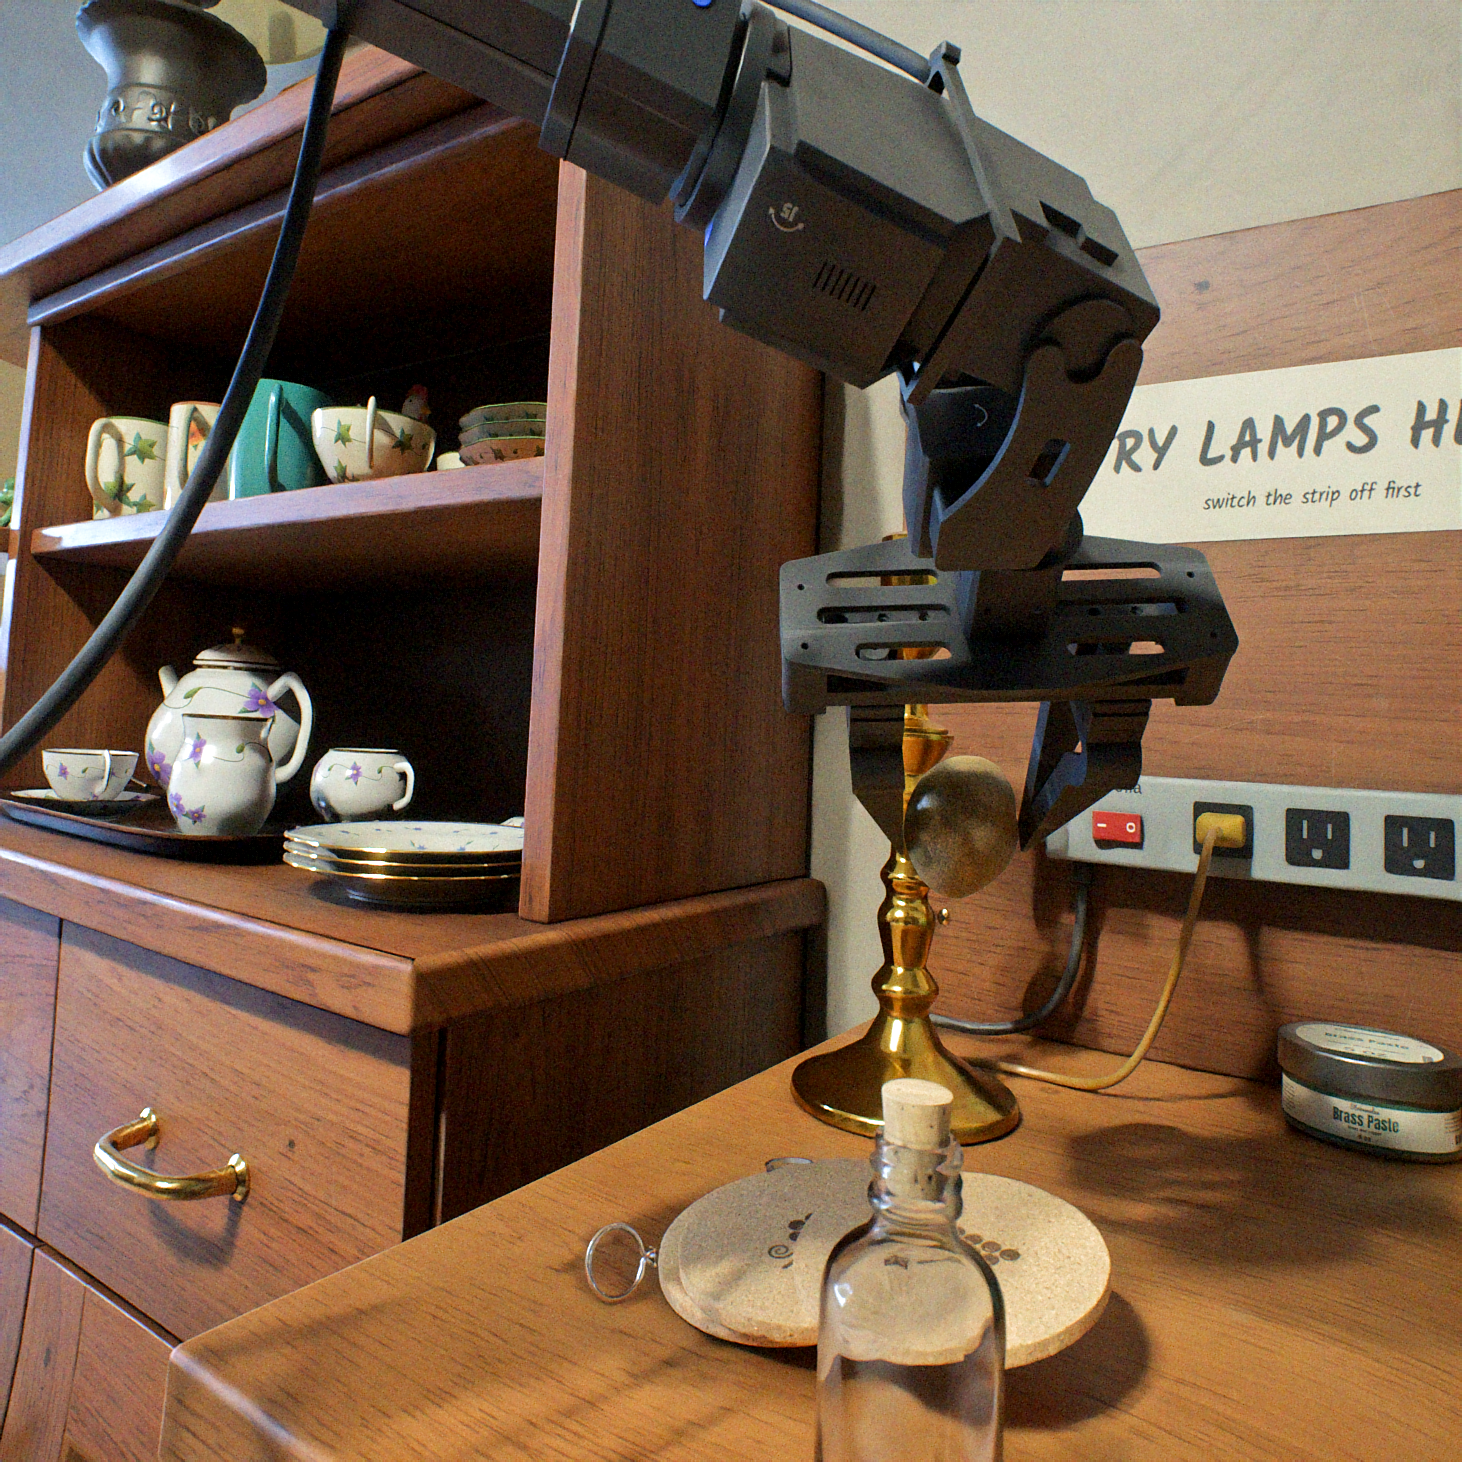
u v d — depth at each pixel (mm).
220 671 950
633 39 216
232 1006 568
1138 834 623
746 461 739
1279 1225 419
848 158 211
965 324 236
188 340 1097
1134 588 350
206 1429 284
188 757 745
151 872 650
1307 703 615
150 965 619
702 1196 425
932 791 406
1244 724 633
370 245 851
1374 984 582
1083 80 749
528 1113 544
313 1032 526
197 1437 286
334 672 1165
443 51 236
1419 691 582
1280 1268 384
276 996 546
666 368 657
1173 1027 640
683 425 672
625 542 619
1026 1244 322
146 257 869
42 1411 641
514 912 589
